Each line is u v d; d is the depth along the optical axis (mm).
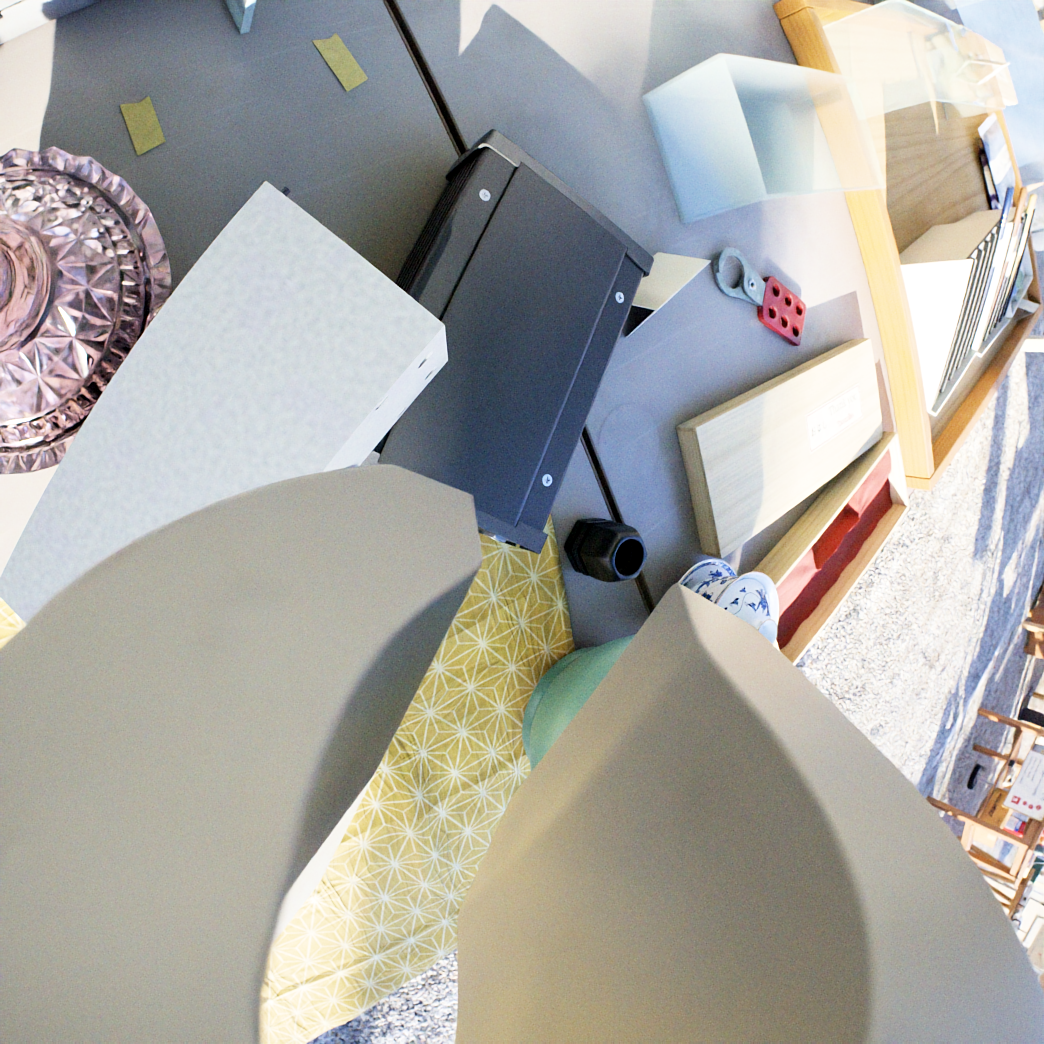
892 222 507
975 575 2557
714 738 52
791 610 495
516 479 278
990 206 677
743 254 407
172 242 231
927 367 526
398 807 328
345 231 270
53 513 153
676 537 412
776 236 424
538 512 289
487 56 286
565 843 69
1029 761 2617
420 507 62
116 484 154
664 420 389
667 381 386
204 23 211
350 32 247
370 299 153
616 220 346
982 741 3428
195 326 150
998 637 3096
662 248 367
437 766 343
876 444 512
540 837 75
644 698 67
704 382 403
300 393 156
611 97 330
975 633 2730
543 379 279
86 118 197
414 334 156
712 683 55
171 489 156
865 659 1957
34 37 171
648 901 51
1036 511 3298
